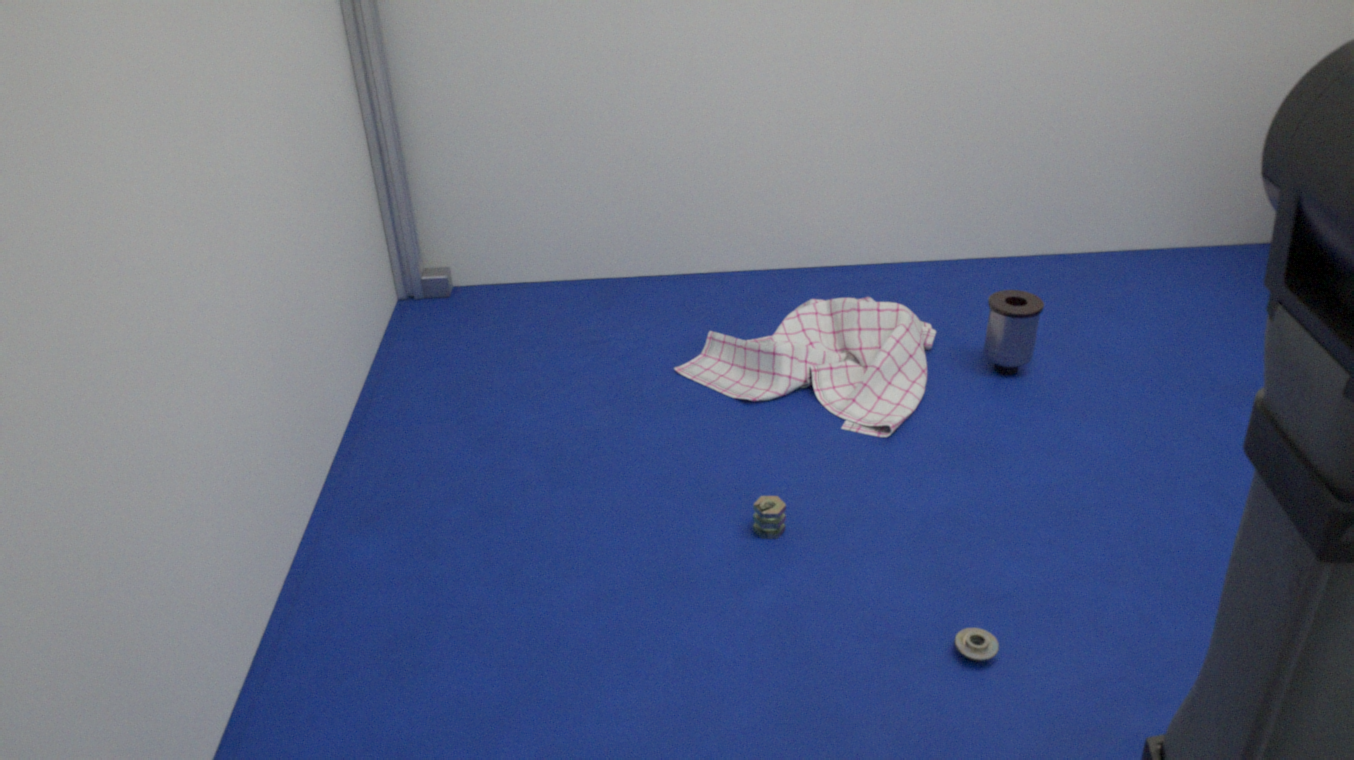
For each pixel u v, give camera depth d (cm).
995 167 115.8
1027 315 93.9
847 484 84.9
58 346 49.1
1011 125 113.4
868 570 75.9
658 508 83.0
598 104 109.9
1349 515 25.6
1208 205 119.5
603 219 116.7
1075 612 71.5
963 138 113.9
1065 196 118.1
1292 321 27.4
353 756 63.1
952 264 120.5
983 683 66.3
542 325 110.9
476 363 104.3
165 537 58.7
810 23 106.7
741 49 107.7
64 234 50.1
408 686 67.8
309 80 89.7
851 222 118.4
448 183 113.6
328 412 89.8
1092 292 113.1
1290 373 27.7
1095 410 93.0
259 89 77.5
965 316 109.3
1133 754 61.3
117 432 54.1
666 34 106.5
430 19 104.6
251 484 71.7
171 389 60.5
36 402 47.1
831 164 114.7
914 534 79.2
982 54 109.2
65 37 51.2
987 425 91.6
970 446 88.9
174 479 60.2
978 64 109.7
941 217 118.6
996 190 117.3
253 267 74.3
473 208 115.2
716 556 77.8
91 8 53.8
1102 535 78.3
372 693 67.4
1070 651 68.4
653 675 67.9
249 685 68.4
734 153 113.4
